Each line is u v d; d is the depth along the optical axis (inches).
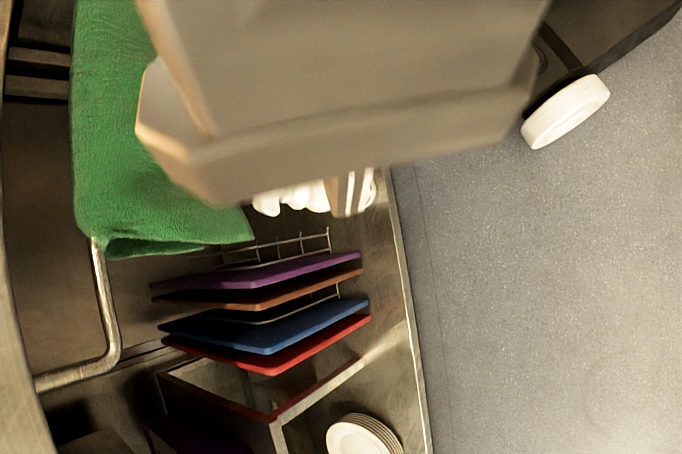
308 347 22.47
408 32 2.31
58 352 25.10
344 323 27.17
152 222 11.46
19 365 6.58
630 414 23.86
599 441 25.49
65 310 26.53
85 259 29.08
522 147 29.08
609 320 25.32
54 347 24.90
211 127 2.63
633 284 24.01
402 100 3.00
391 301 28.10
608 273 25.31
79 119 10.04
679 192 21.26
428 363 36.49
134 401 30.11
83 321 27.79
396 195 37.29
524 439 30.13
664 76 20.88
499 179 30.66
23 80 23.28
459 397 34.46
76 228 28.73
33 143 25.71
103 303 10.26
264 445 20.92
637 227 23.62
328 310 26.82
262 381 39.89
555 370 28.33
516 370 30.66
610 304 25.26
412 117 3.11
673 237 21.79
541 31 20.26
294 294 21.76
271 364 20.05
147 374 32.09
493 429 32.19
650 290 23.11
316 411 34.74
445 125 3.36
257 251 37.09
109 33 10.69
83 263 28.85
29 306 23.76
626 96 23.08
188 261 39.16
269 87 2.45
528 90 3.23
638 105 22.58
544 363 28.98
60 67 26.66
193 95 2.29
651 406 22.71
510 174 30.00
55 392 23.90
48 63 25.32
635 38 18.88
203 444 21.92
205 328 26.16
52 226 26.72
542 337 29.07
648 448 22.54
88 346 27.65
